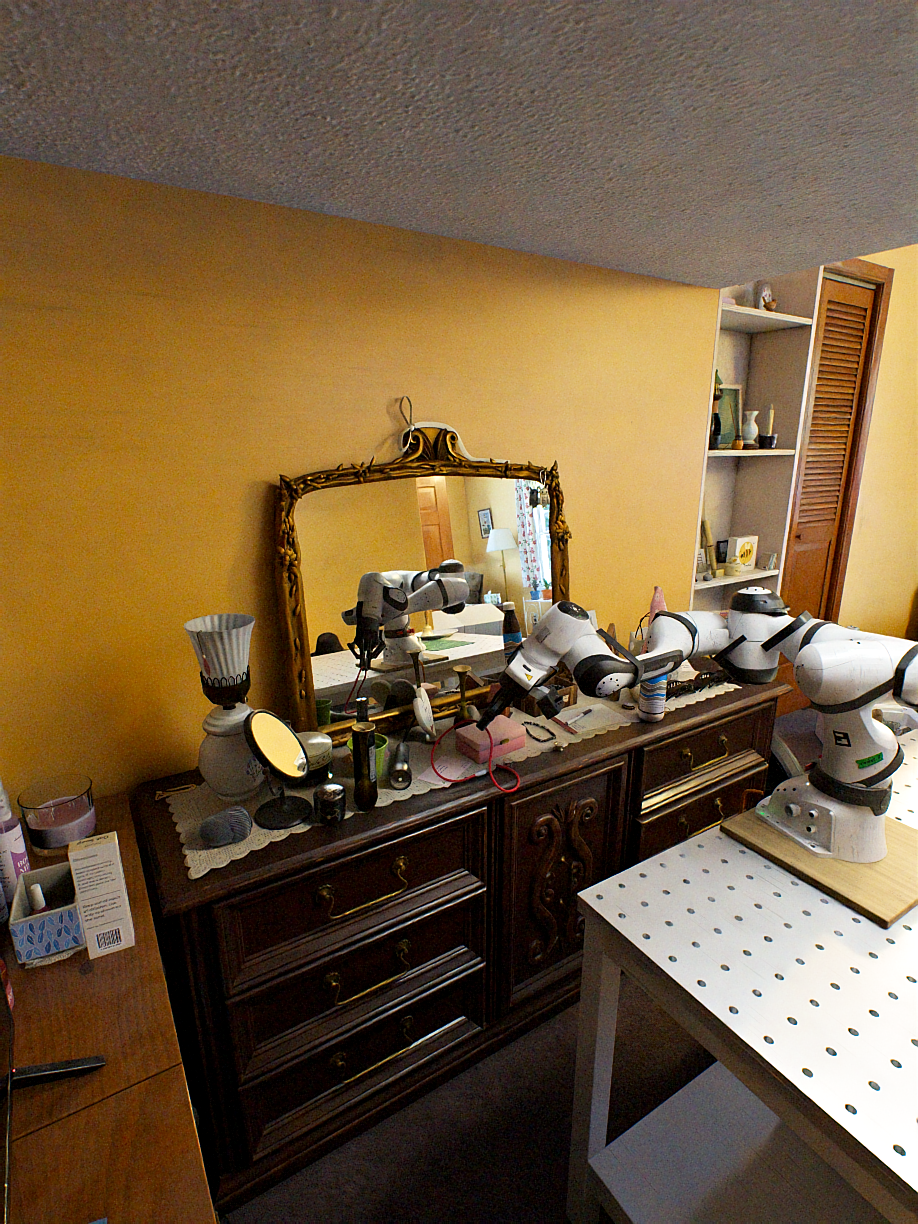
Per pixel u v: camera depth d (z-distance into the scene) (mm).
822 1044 779
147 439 1305
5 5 715
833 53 816
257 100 927
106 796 1386
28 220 1124
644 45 801
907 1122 687
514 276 1676
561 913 1684
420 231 1512
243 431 1402
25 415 1187
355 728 1281
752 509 2734
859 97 920
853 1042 781
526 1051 1617
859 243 1607
